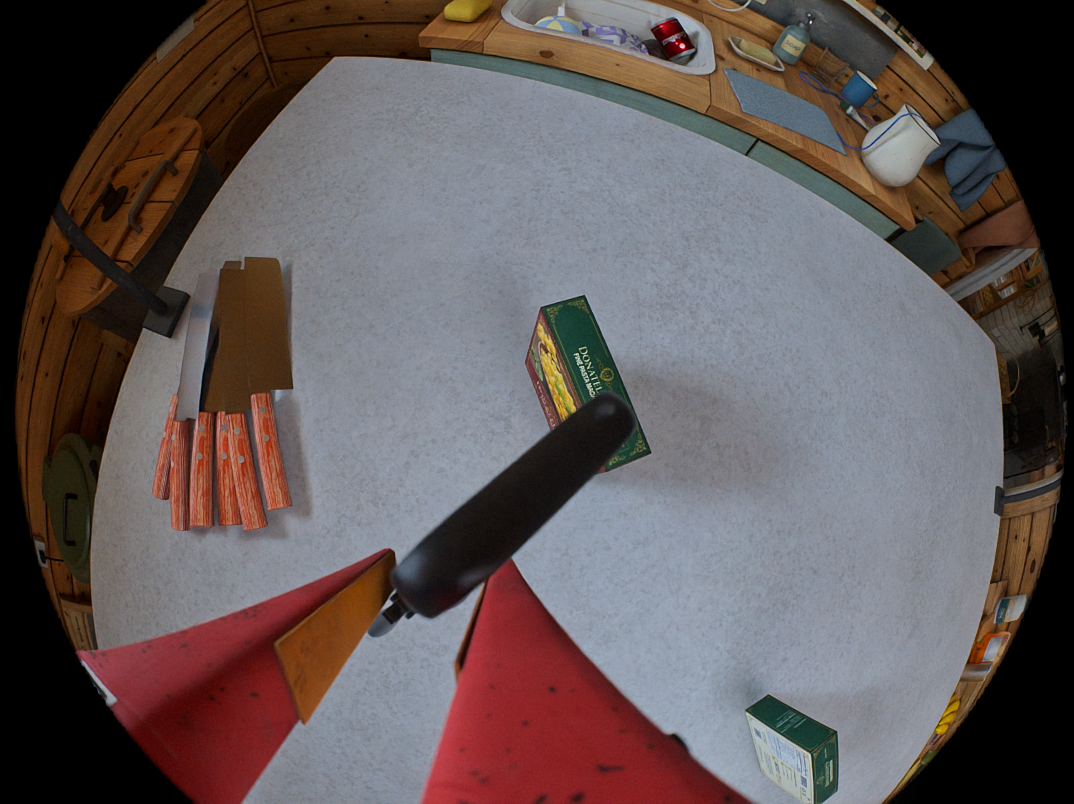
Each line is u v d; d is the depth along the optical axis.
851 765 0.355
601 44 0.536
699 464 0.426
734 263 0.493
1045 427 1.062
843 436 0.461
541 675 0.058
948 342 0.551
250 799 0.256
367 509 0.373
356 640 0.099
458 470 0.393
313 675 0.074
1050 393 1.045
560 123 0.511
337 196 0.442
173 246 0.483
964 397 0.530
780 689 0.379
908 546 0.443
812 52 0.634
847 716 0.376
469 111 0.497
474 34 0.513
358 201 0.444
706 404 0.442
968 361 0.556
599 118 0.524
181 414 0.337
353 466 0.380
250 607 0.078
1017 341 1.380
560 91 0.530
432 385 0.407
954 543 0.460
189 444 0.356
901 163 0.498
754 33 0.662
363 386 0.398
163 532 0.329
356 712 0.324
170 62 0.473
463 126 0.489
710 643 0.384
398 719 0.329
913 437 0.483
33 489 0.400
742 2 0.587
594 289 0.454
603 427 0.082
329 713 0.319
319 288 0.414
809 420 0.458
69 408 0.616
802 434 0.452
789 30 0.560
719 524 0.414
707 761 0.350
